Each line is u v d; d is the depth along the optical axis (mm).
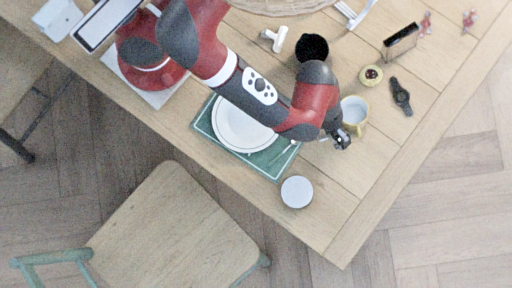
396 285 3288
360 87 2653
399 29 2669
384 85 2647
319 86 2238
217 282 2899
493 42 2635
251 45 2707
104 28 2266
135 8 2316
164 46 1973
